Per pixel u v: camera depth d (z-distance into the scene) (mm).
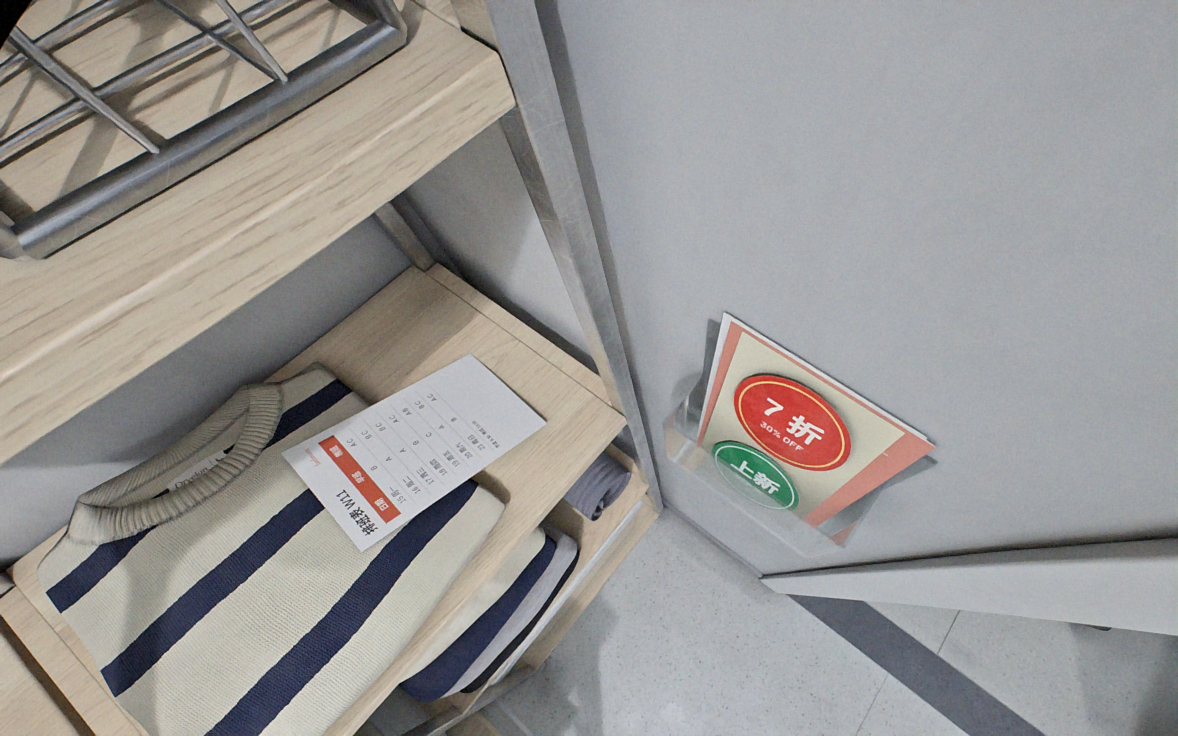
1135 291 138
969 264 162
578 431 504
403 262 585
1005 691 1142
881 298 199
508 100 174
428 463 454
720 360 328
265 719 347
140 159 132
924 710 1128
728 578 1241
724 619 1204
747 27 147
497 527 467
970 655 1170
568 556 731
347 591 384
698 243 251
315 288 520
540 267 437
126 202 133
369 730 857
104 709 418
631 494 852
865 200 167
